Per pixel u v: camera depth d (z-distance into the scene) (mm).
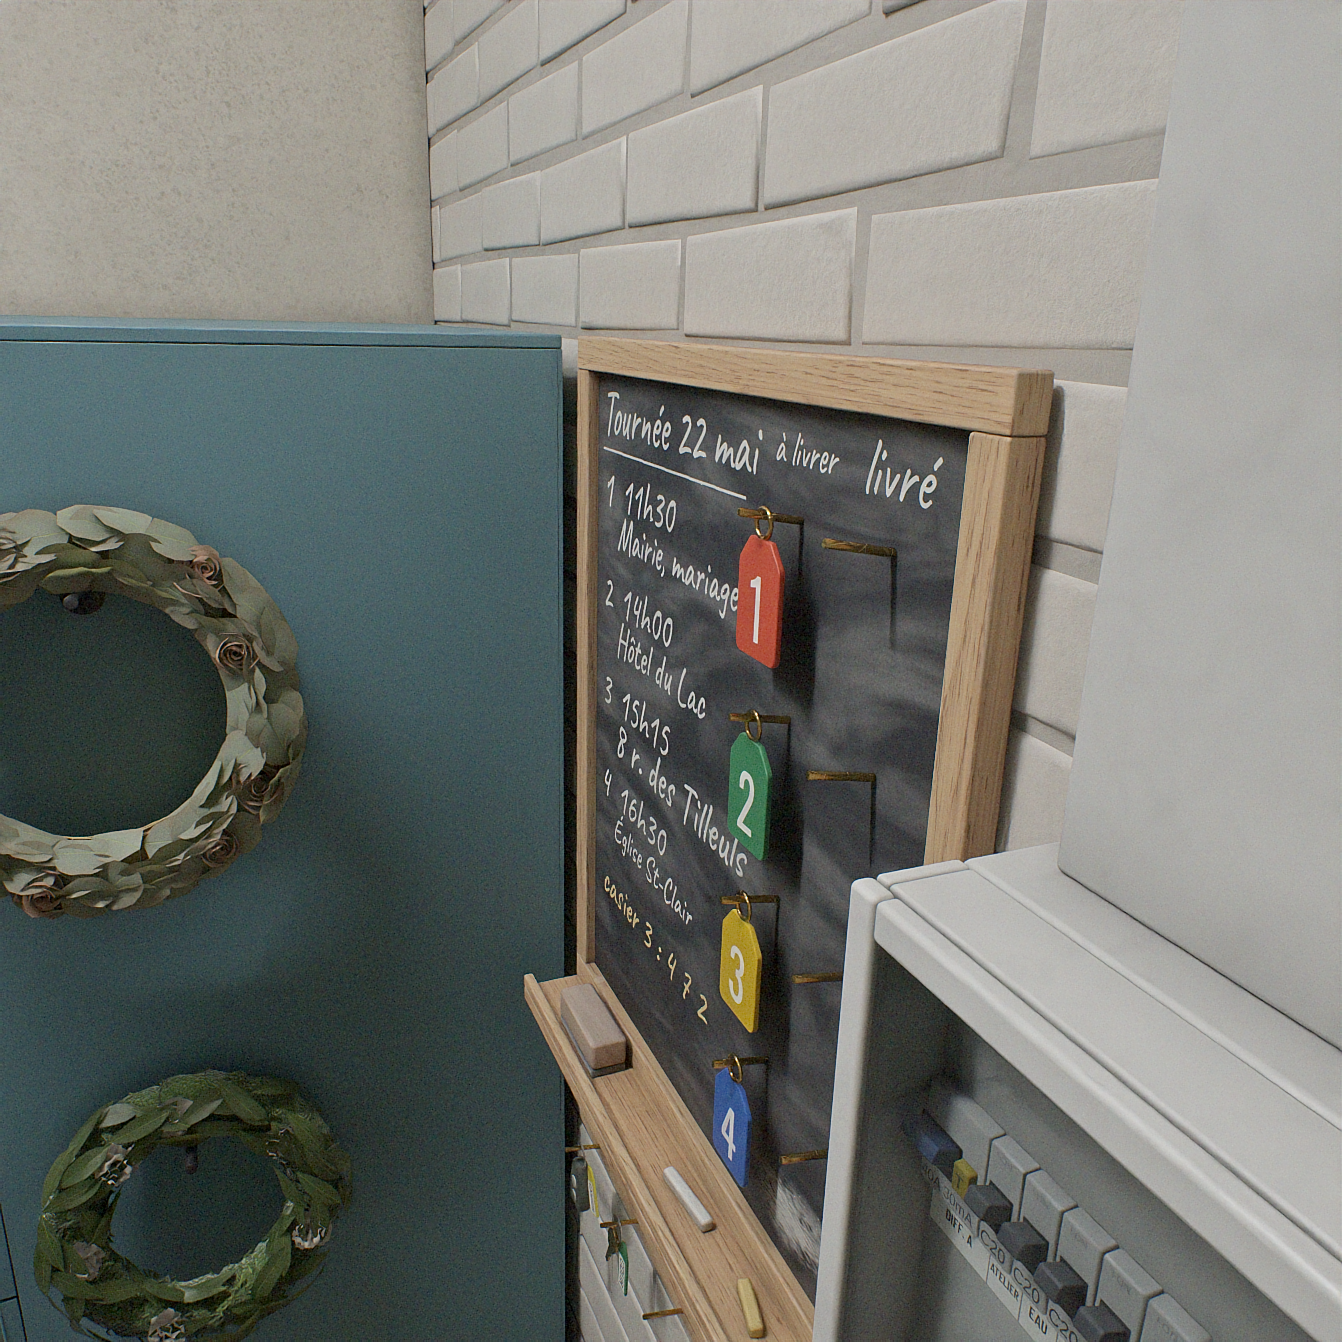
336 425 894
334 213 1416
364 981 1049
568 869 1158
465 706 1008
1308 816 302
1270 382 300
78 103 1280
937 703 516
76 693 877
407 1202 1142
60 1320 1029
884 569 545
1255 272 301
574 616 1058
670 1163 846
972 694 475
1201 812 335
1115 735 364
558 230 991
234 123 1345
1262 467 305
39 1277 931
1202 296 317
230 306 1401
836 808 610
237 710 864
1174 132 320
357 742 978
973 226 483
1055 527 453
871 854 581
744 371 640
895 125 525
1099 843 375
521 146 1072
